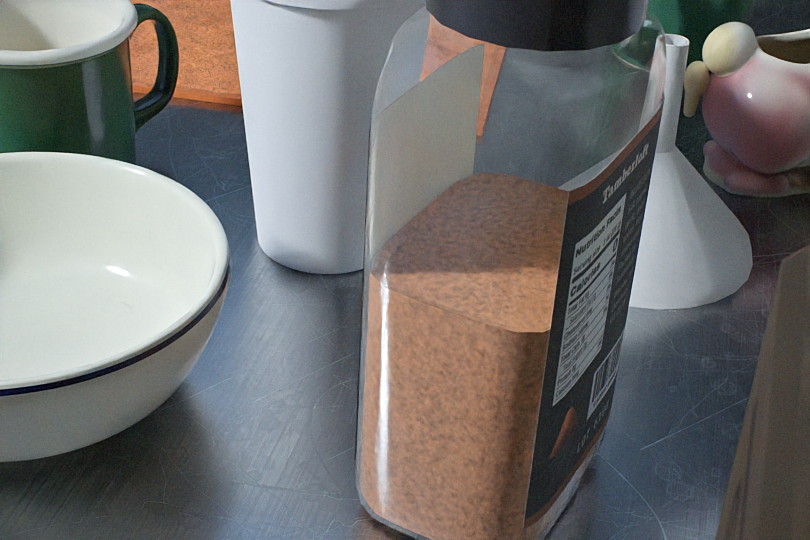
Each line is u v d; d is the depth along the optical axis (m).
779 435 0.154
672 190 0.599
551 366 0.409
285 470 0.492
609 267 0.424
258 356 0.549
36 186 0.561
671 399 0.539
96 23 0.646
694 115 0.757
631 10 0.377
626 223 0.426
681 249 0.594
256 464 0.494
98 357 0.526
